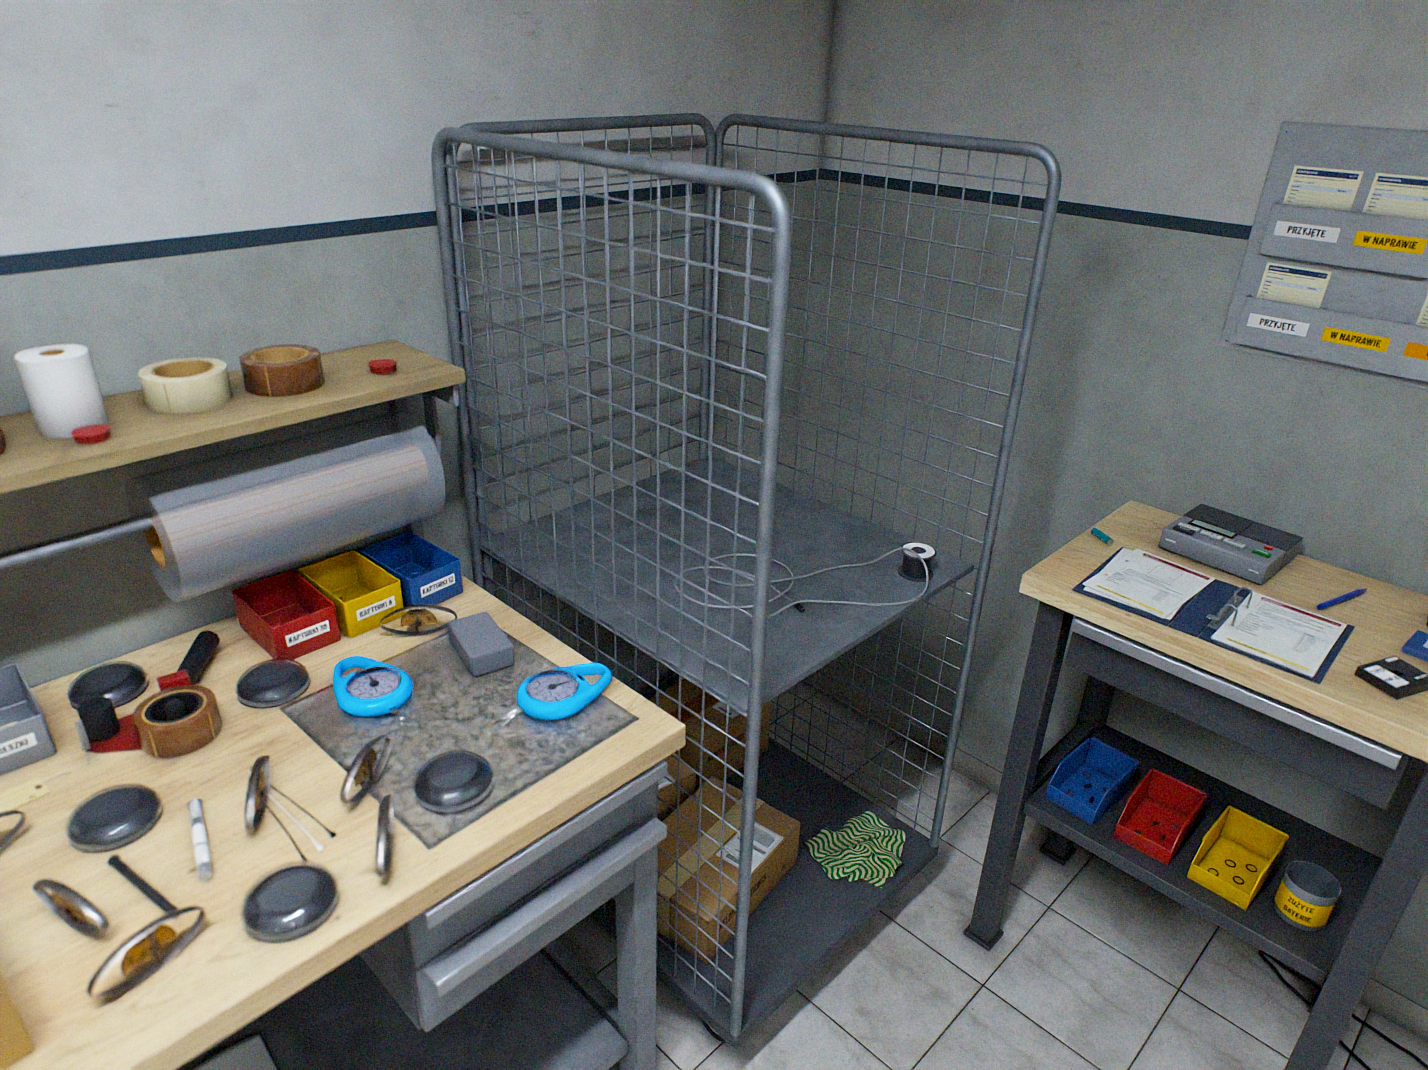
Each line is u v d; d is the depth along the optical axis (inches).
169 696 54.10
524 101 68.36
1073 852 94.81
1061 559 71.20
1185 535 71.28
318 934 42.60
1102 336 79.26
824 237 95.94
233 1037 67.53
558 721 56.04
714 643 63.64
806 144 90.82
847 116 89.84
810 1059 75.39
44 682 58.81
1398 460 67.36
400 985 51.30
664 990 80.42
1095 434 82.29
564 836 51.25
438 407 71.89
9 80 48.05
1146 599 66.05
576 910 56.67
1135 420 79.48
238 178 56.86
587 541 75.90
